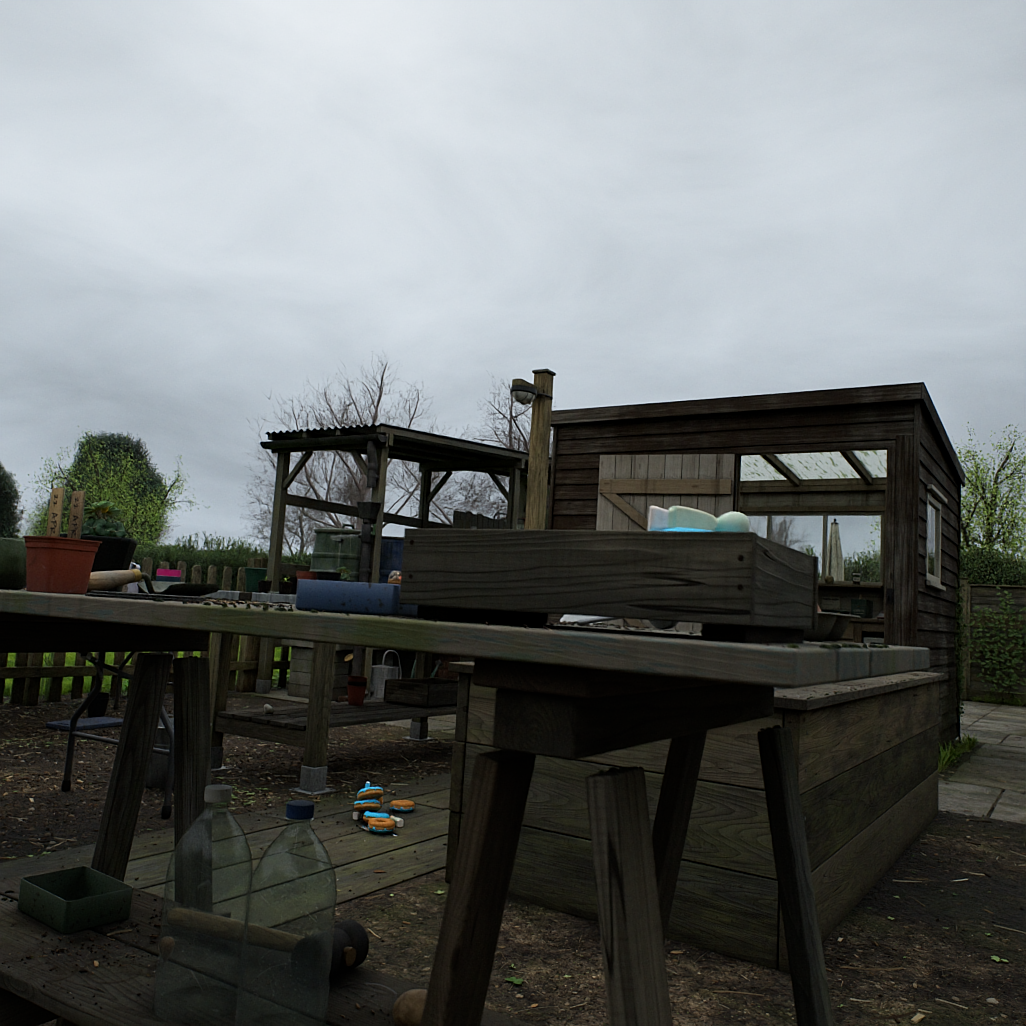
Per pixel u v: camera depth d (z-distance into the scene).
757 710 1.012
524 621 0.872
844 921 2.494
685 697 0.830
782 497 8.013
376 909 2.349
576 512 6.691
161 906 1.413
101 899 1.318
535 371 5.358
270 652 7.355
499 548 0.724
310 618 0.760
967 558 18.292
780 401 5.912
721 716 0.912
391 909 2.352
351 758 4.585
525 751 0.668
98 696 5.414
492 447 8.148
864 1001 1.968
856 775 2.669
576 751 0.652
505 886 0.738
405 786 3.960
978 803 4.445
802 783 2.162
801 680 0.556
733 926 2.176
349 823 3.247
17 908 1.372
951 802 4.421
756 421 6.051
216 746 4.090
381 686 7.099
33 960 1.188
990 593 11.774
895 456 5.551
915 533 5.426
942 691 6.395
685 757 1.041
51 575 1.079
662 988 0.655
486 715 2.622
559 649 0.630
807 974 0.942
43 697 6.281
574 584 0.686
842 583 7.626
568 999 1.872
